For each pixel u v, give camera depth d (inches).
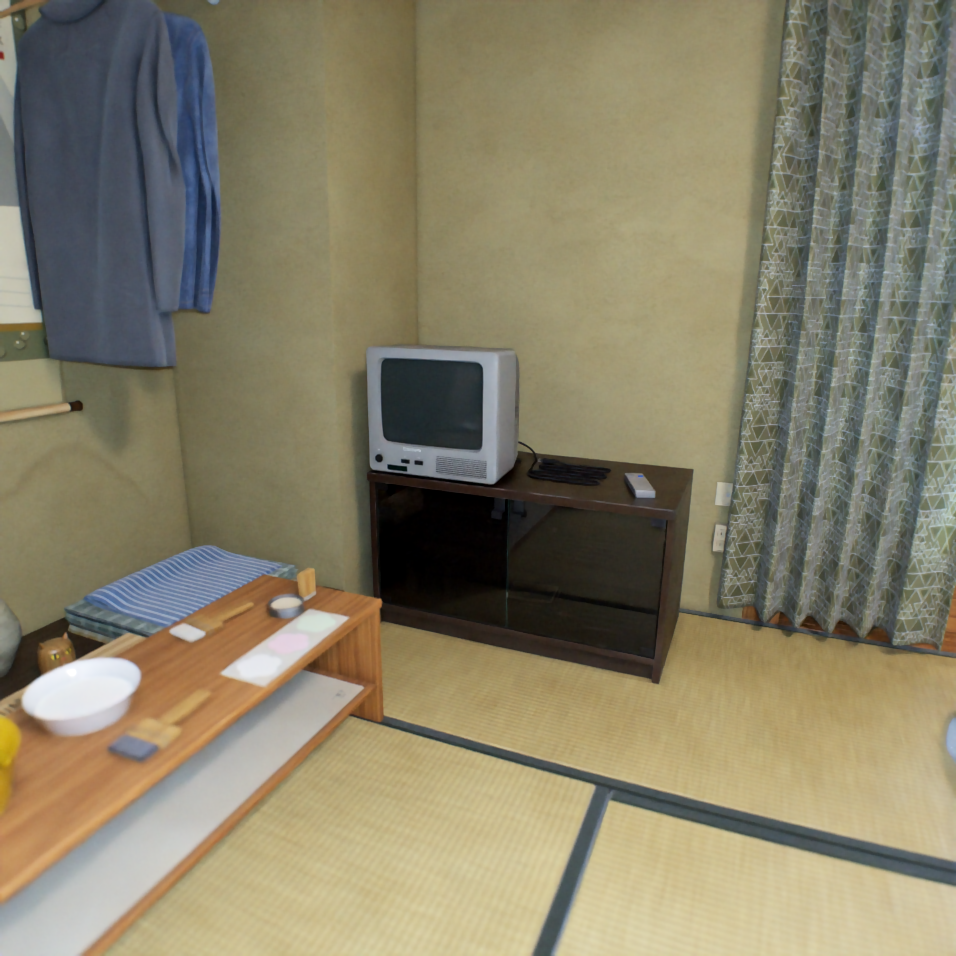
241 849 45.45
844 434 69.54
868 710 61.60
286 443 76.99
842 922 39.63
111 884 37.28
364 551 82.00
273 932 39.19
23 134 58.61
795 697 63.94
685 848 45.93
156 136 52.66
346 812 49.23
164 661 46.91
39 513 67.15
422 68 79.51
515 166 78.10
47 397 65.93
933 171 58.61
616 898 41.94
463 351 65.39
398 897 41.96
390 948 38.38
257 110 68.07
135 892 36.84
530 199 78.37
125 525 77.37
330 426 73.96
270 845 45.90
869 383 64.49
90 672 43.37
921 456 66.39
